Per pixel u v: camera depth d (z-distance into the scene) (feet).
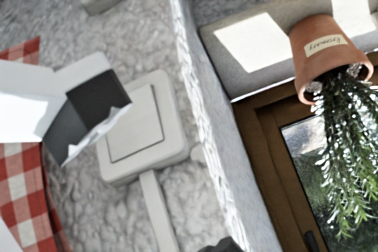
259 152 2.661
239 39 2.141
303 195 2.712
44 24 1.200
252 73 2.533
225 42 2.109
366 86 2.242
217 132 1.532
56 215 0.857
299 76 2.137
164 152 1.010
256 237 1.540
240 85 2.604
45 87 0.192
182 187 1.070
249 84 2.643
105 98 0.237
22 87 0.174
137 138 1.011
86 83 0.225
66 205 1.027
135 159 1.000
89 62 0.232
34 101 0.189
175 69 1.164
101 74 0.239
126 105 0.253
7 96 0.166
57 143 0.230
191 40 1.644
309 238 2.520
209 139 1.276
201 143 1.103
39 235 0.779
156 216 0.990
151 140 1.013
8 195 0.784
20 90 0.172
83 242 1.002
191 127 1.115
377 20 2.390
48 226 0.791
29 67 0.183
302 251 2.507
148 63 1.166
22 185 0.807
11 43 1.170
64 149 0.231
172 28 1.224
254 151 2.660
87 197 1.040
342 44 2.133
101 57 0.243
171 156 1.021
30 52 0.932
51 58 1.159
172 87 1.110
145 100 1.030
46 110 0.205
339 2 2.200
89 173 1.061
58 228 0.854
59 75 0.206
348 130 2.022
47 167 1.056
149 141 1.012
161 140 1.018
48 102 0.199
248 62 2.396
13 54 0.905
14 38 1.176
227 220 1.091
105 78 0.242
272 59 2.481
